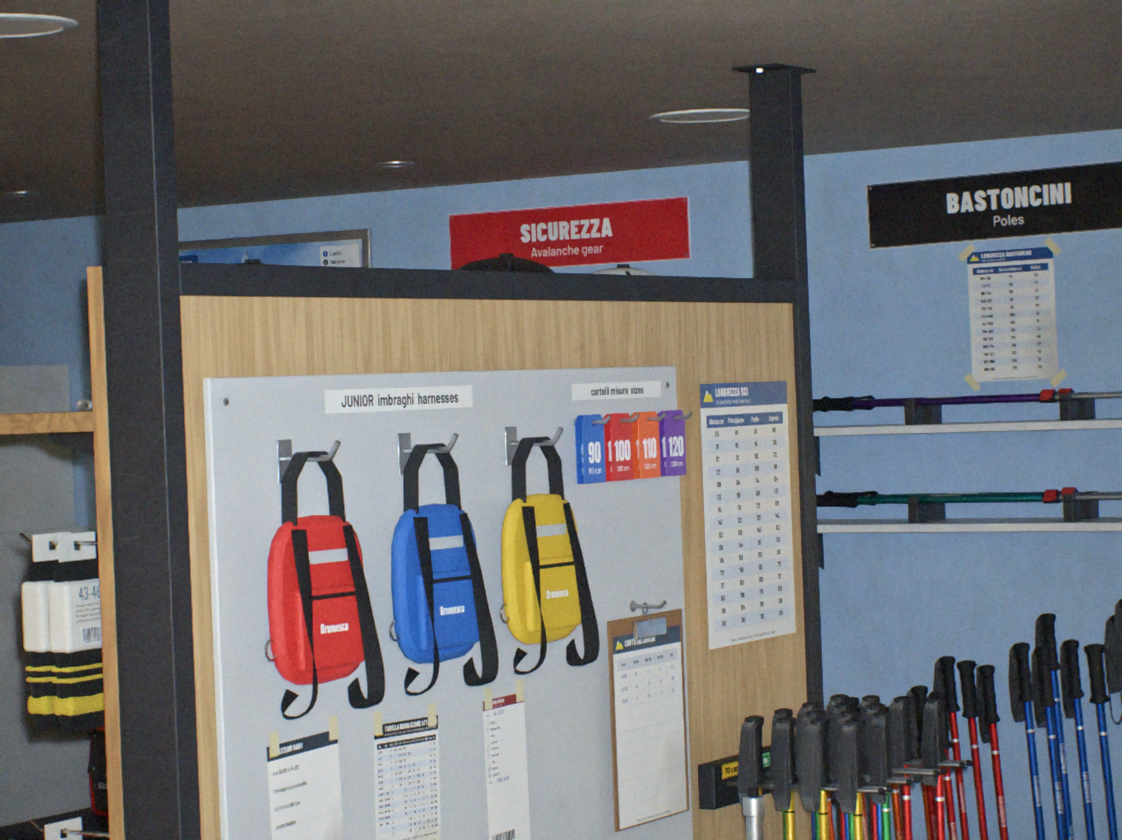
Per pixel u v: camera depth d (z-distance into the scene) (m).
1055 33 4.469
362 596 3.564
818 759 4.367
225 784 3.438
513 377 4.005
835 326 6.686
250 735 3.481
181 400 3.408
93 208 7.594
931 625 6.577
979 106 5.643
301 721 3.569
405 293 3.811
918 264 6.568
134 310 3.400
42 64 4.375
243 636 3.475
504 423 3.983
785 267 4.799
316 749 3.593
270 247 7.555
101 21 3.415
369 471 3.706
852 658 6.687
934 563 6.568
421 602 3.683
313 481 3.603
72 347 7.941
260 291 3.544
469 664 3.804
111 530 3.440
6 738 7.612
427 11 3.935
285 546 3.460
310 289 3.632
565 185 7.069
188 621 3.408
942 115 5.808
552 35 4.254
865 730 4.532
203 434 3.461
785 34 4.350
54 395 7.889
